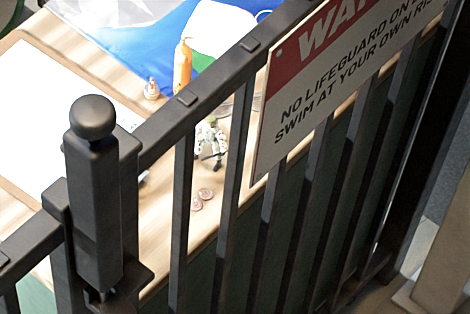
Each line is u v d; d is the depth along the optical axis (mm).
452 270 2149
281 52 1141
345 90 1379
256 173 1318
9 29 2683
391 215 2166
